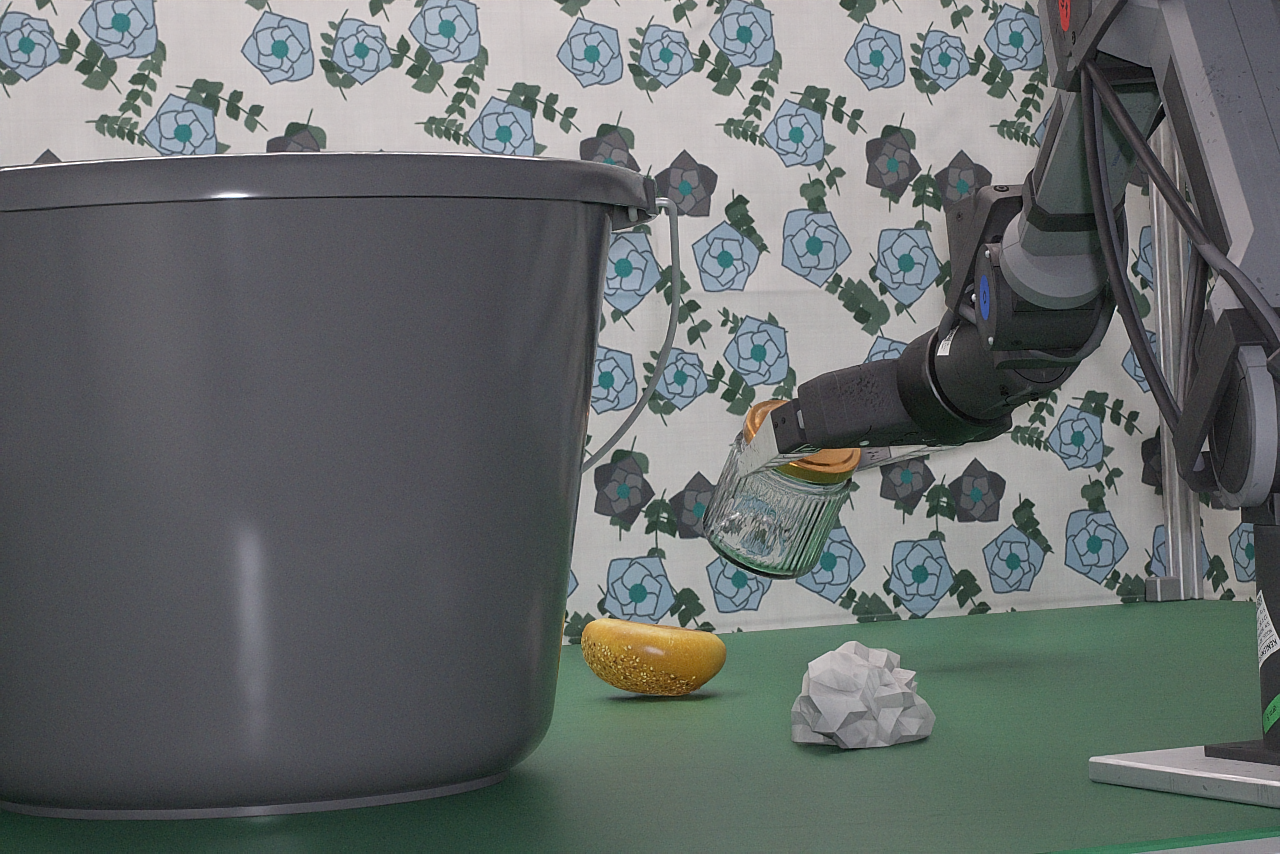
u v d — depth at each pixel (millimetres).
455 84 2048
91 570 1131
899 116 2194
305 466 1125
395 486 1141
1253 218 1151
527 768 1286
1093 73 1266
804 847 1001
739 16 2140
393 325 1131
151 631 1130
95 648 1136
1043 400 2240
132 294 1109
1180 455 1139
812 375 2159
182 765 1137
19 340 1124
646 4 2110
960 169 2214
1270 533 1102
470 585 1169
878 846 996
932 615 2196
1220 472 1122
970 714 1441
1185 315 1353
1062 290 1525
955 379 1652
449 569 1160
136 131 1954
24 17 1925
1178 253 2273
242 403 1116
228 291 1110
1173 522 2277
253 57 1989
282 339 1116
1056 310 1549
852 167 2176
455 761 1179
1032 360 1603
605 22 2096
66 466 1126
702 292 2123
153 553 1125
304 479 1126
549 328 1189
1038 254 1526
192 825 1137
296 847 1059
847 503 2168
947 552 2202
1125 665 1689
